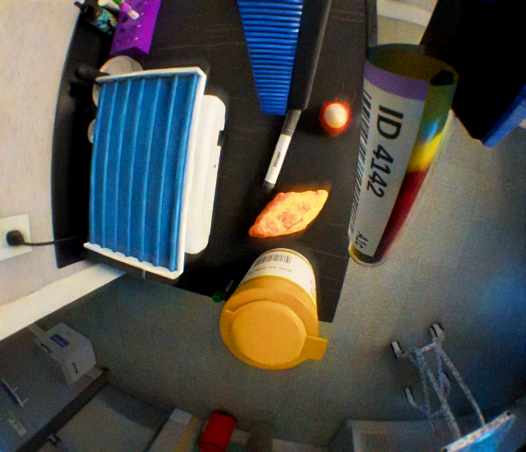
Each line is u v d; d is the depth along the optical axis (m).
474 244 1.063
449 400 1.224
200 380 1.671
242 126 0.370
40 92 0.309
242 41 0.344
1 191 0.277
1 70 0.209
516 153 0.899
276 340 0.236
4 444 0.534
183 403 1.793
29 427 0.969
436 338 0.989
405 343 1.250
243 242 0.403
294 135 0.355
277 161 0.351
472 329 1.124
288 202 0.335
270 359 0.242
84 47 0.358
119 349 1.849
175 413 1.768
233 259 0.413
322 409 1.471
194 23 0.355
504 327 1.053
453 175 1.043
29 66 0.263
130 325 1.738
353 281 1.268
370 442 1.130
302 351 0.233
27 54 0.247
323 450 1.501
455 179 1.043
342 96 0.327
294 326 0.228
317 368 1.415
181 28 0.362
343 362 1.366
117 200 0.314
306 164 0.358
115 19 0.357
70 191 0.429
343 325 1.324
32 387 1.419
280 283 0.250
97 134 0.303
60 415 1.296
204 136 0.327
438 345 0.924
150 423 1.697
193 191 0.344
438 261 1.134
